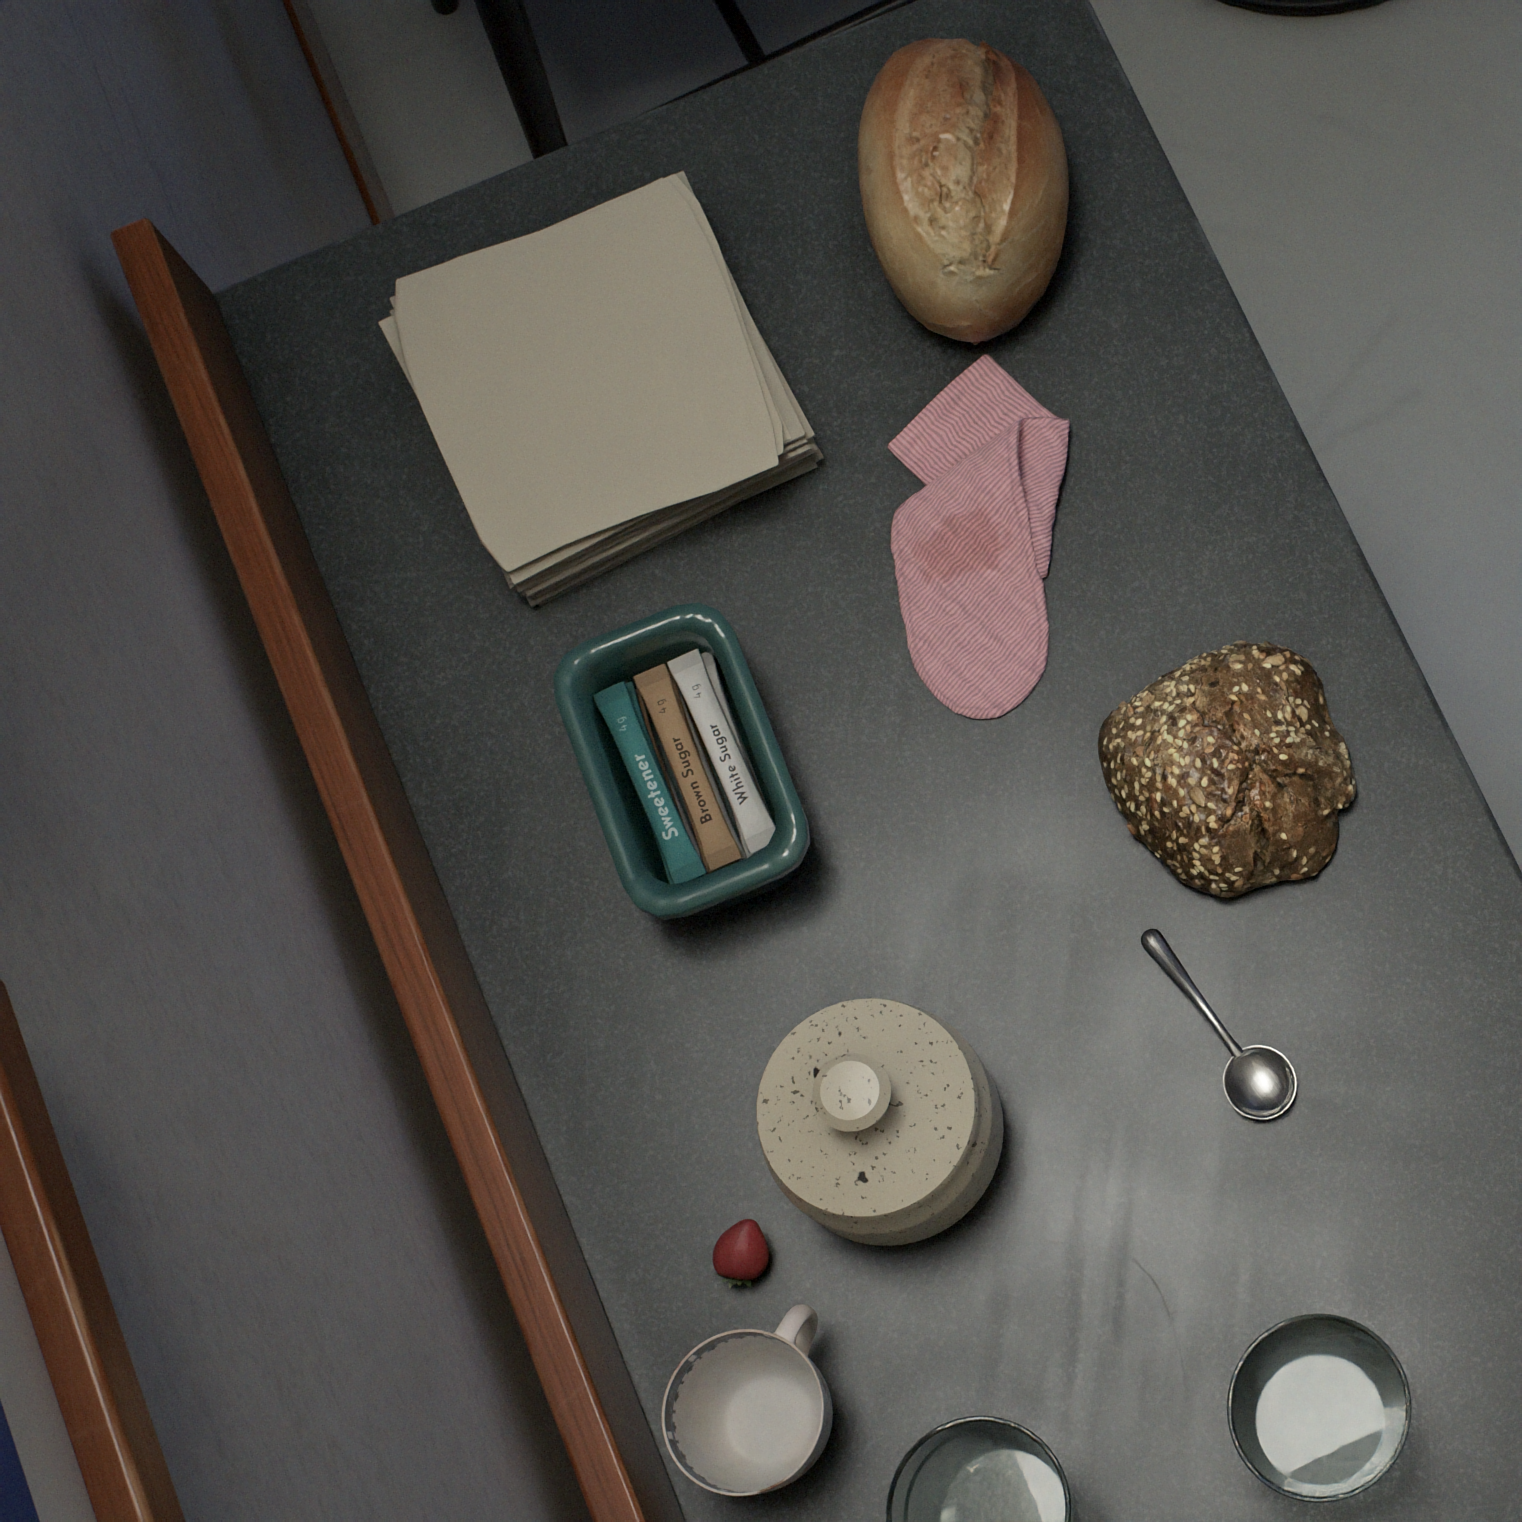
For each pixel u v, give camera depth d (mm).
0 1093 639
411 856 1120
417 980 1070
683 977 1140
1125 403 1203
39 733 840
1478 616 2152
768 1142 1032
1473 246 2236
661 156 1240
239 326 1223
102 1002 791
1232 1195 1111
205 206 1490
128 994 816
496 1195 1047
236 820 1015
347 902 1126
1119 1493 1081
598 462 1160
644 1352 1100
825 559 1187
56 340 1062
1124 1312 1100
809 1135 1027
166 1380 715
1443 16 2292
